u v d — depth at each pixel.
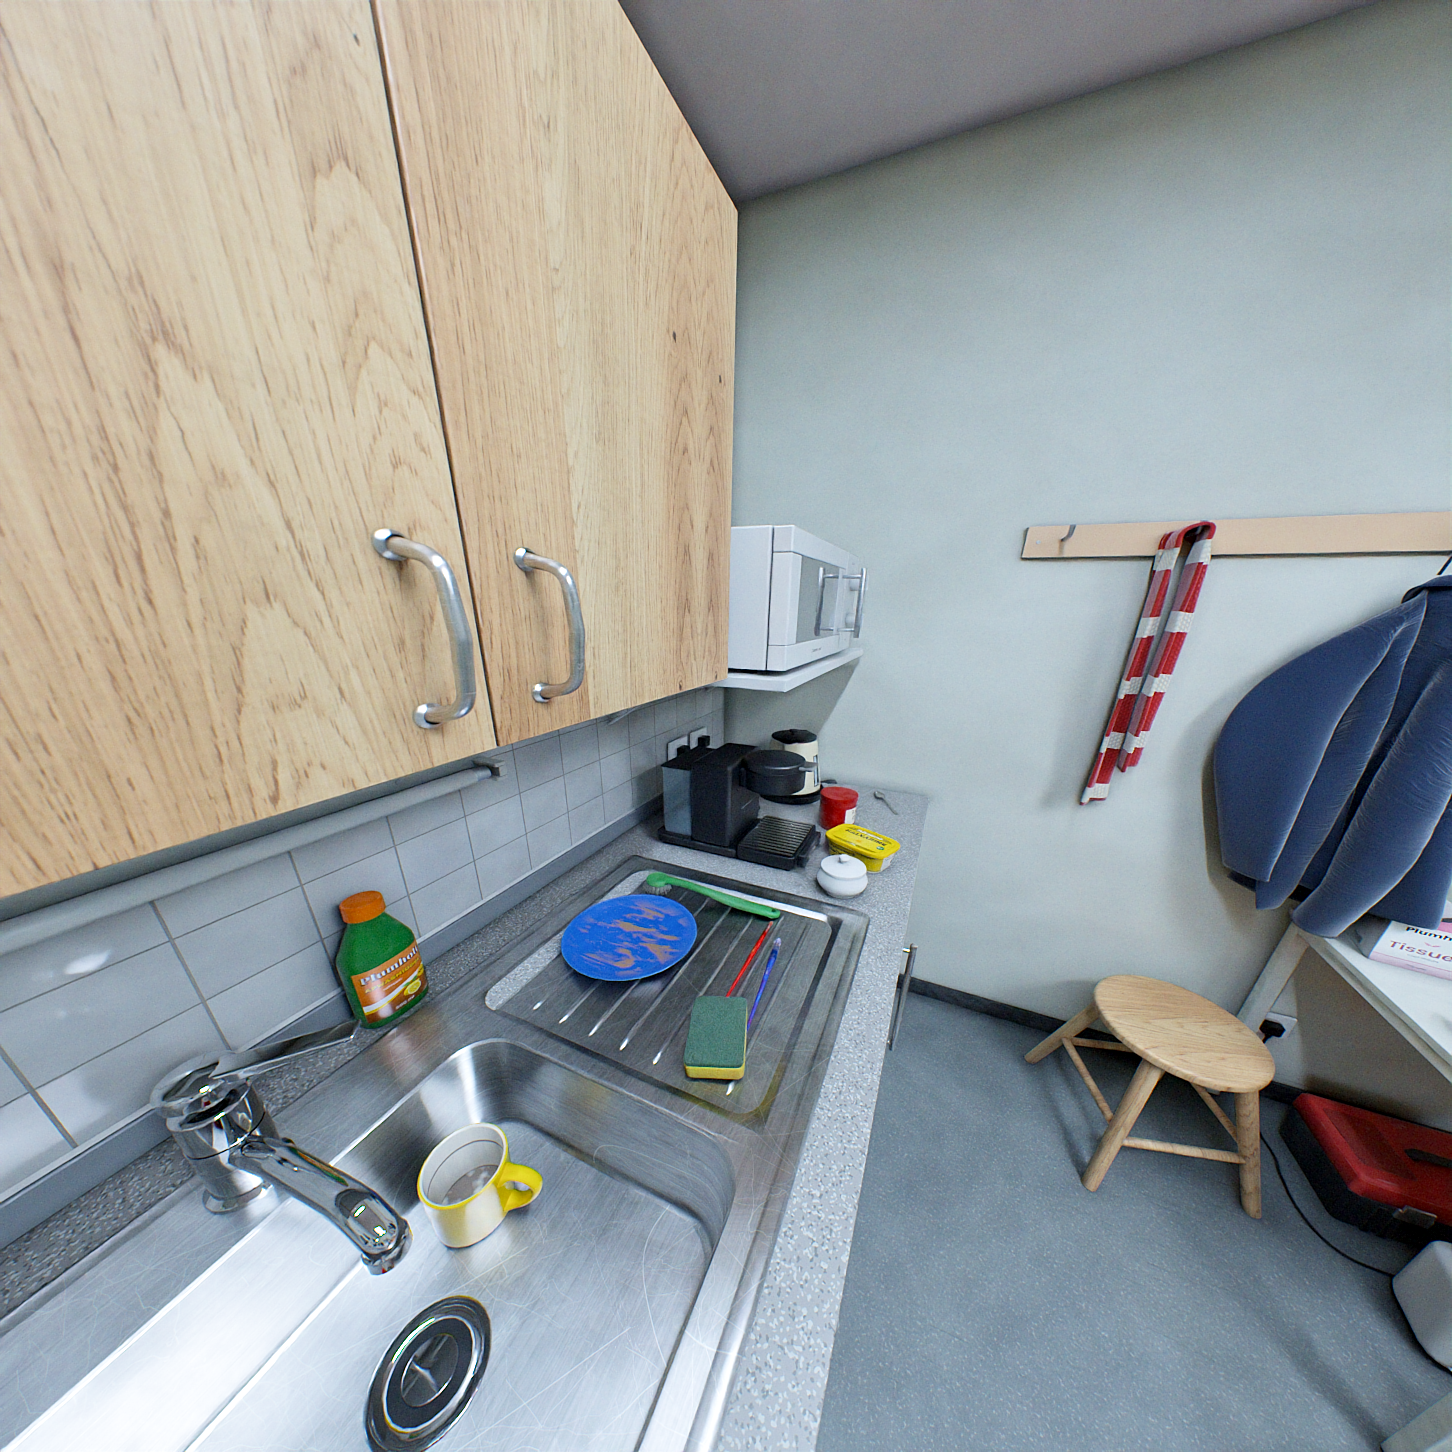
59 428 0.167
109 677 0.187
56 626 0.174
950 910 1.437
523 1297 0.453
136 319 0.178
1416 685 0.863
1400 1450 0.703
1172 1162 1.103
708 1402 0.315
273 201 0.204
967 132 0.899
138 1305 0.354
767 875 0.932
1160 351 0.895
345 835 0.568
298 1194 0.333
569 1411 0.390
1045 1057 1.356
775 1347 0.341
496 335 0.302
